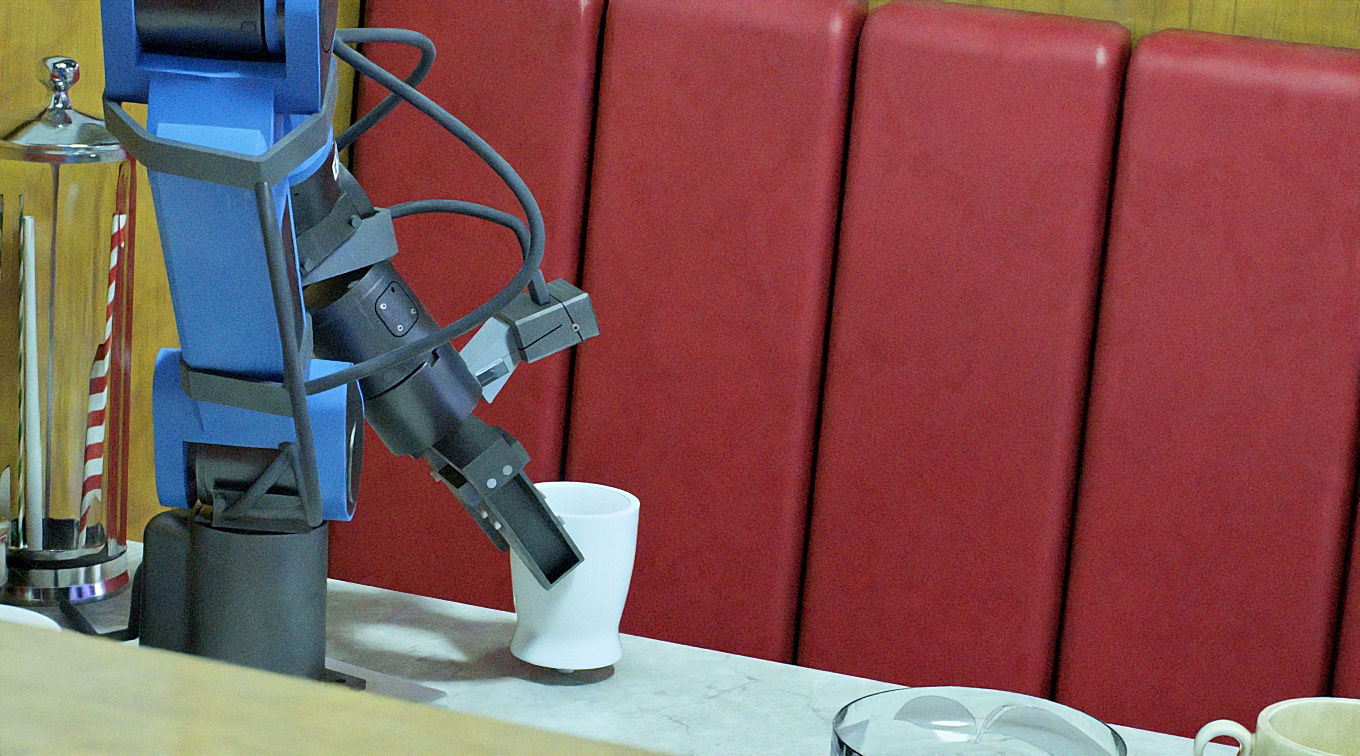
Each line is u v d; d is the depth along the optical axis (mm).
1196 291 2052
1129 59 2066
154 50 1381
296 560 1556
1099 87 2061
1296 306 2031
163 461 1540
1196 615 2078
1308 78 2015
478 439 1599
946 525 2130
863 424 2142
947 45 2092
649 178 2174
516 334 1637
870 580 2154
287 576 1554
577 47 2184
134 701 495
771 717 1662
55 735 478
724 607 2193
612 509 1679
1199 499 2068
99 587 1769
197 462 1543
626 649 1752
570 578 1665
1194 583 2076
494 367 1644
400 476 2267
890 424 2135
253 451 1541
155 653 517
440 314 2241
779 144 2139
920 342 2121
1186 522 2073
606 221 2189
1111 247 2072
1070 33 2072
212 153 1348
